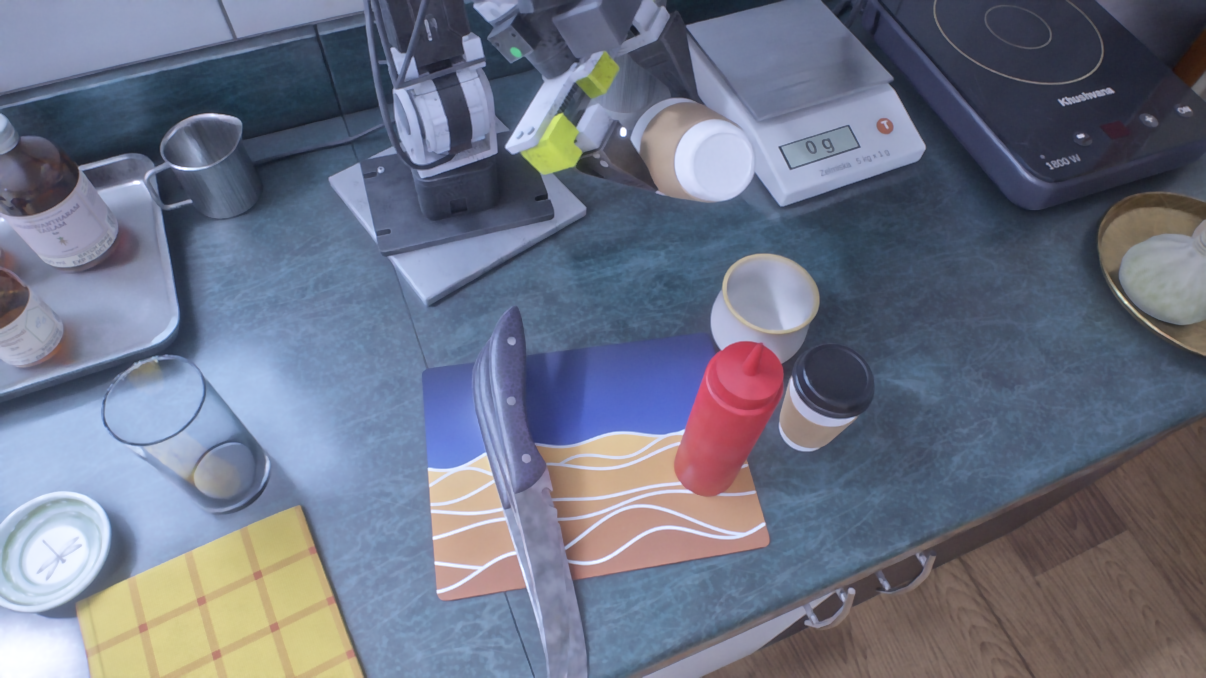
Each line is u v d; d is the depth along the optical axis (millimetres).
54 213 672
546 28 437
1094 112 844
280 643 570
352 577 605
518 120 877
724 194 443
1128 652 1382
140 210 784
